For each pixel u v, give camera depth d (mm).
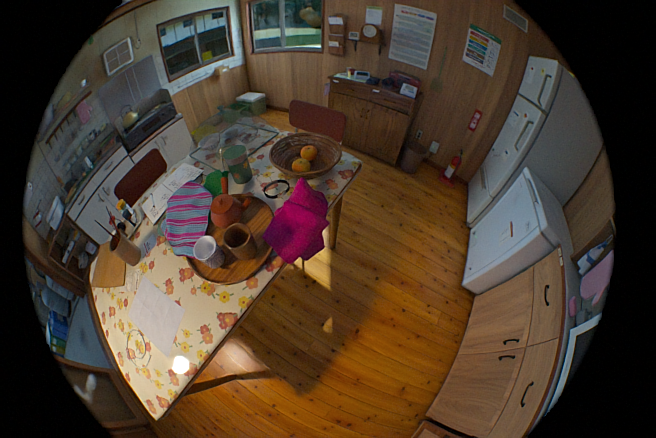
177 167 700
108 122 843
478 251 1036
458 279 1134
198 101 1807
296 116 924
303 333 980
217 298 424
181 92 1508
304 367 865
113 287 382
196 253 409
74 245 698
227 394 716
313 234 532
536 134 483
